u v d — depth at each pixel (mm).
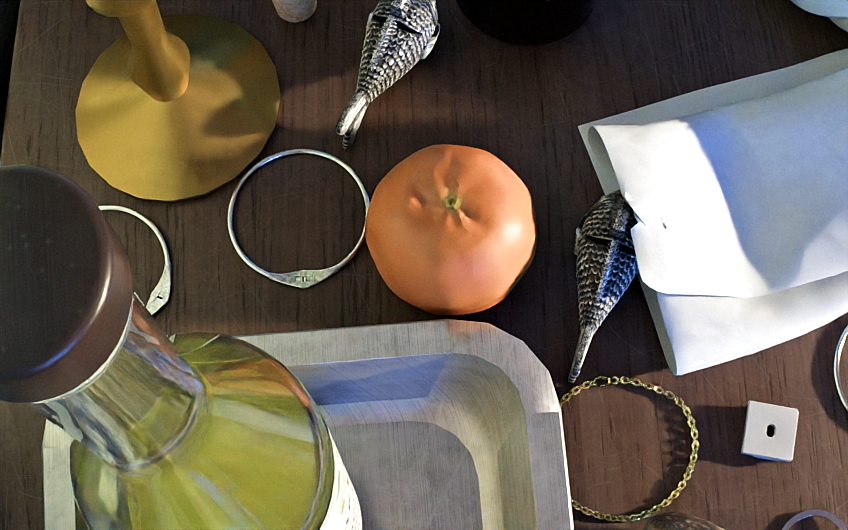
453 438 446
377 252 437
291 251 473
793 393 450
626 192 435
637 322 461
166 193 477
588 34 505
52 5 517
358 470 442
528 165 484
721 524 433
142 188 478
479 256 420
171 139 474
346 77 500
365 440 446
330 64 502
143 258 473
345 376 433
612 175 452
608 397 451
